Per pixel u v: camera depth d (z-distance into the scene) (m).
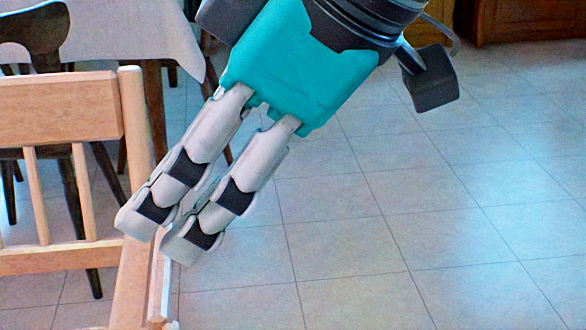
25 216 2.485
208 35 2.634
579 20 4.156
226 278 2.117
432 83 0.352
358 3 0.295
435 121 3.153
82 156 0.931
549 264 2.137
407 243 2.263
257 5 0.313
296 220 2.410
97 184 2.690
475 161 2.781
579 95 3.392
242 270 2.152
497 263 2.149
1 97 0.884
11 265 0.968
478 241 2.262
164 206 0.344
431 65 0.356
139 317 0.737
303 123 0.330
